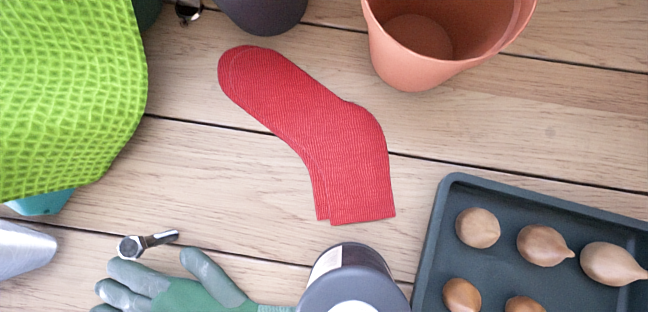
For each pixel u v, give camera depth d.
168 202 0.314
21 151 0.233
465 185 0.307
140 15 0.311
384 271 0.237
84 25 0.245
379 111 0.324
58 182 0.276
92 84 0.264
